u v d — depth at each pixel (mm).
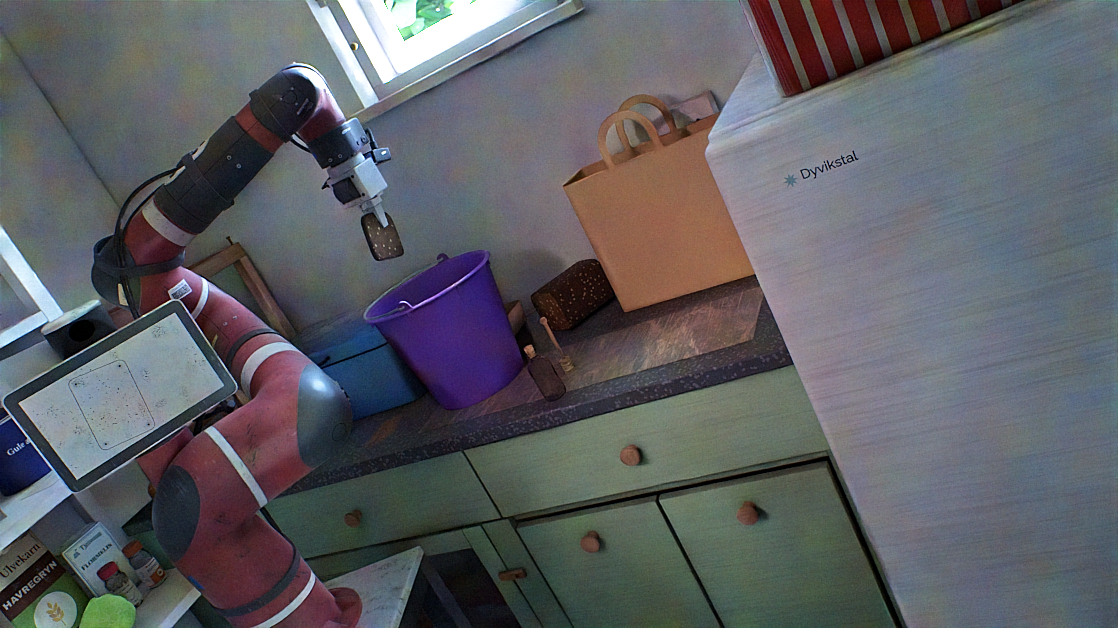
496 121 1716
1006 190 869
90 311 1142
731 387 1264
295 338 1991
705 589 1464
